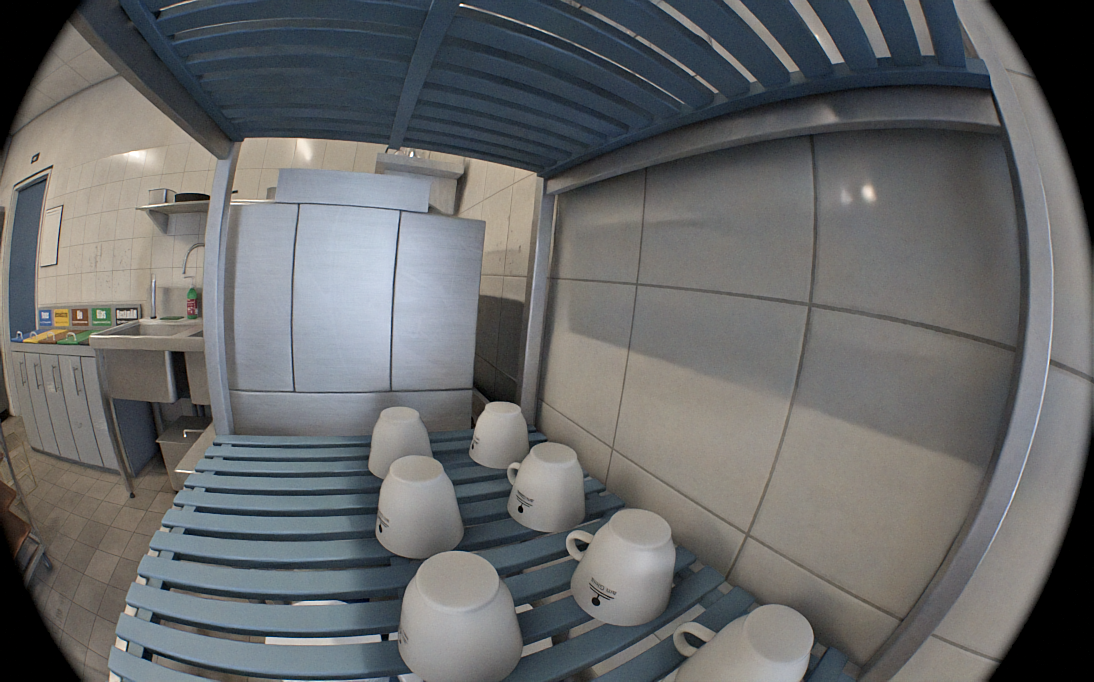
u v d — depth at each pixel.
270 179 1.541
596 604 0.198
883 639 0.093
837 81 0.123
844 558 0.154
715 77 0.182
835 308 0.189
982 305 0.081
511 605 0.161
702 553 0.278
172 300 1.326
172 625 0.434
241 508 0.230
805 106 0.161
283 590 0.165
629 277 0.393
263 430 0.411
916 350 0.131
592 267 0.457
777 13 0.098
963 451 0.088
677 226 0.326
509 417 0.417
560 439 0.521
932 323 0.119
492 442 0.409
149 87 0.091
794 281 0.219
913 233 0.127
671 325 0.337
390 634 0.392
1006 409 0.054
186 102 0.153
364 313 0.462
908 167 0.119
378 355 0.482
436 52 0.189
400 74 0.220
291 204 0.382
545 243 0.518
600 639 0.177
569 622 0.193
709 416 0.292
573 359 0.495
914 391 0.131
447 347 0.529
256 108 0.227
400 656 0.145
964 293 0.095
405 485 0.246
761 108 0.195
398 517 0.240
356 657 0.134
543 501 0.299
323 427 0.457
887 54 0.098
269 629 0.128
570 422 0.498
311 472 0.325
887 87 0.098
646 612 0.189
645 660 0.156
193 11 0.066
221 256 0.318
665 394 0.342
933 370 0.118
